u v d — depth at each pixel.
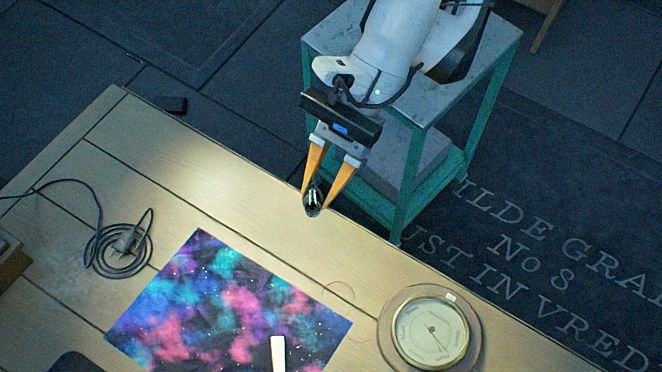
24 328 1.194
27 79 2.391
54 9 2.555
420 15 0.855
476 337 1.181
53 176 1.342
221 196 1.327
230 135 2.295
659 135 2.322
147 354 1.174
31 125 2.298
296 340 1.189
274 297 1.227
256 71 2.428
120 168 1.354
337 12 1.527
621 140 2.310
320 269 1.256
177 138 1.391
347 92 0.864
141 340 1.186
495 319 1.216
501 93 2.398
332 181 1.984
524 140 2.303
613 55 2.488
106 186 1.334
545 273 2.070
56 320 1.202
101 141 1.384
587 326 1.992
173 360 1.170
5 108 2.330
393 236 1.937
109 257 1.261
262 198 1.327
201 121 2.320
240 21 2.539
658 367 1.938
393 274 1.254
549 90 2.407
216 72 2.433
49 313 1.208
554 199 2.195
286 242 1.282
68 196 1.322
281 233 1.291
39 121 2.307
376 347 1.187
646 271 2.079
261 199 1.326
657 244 2.124
